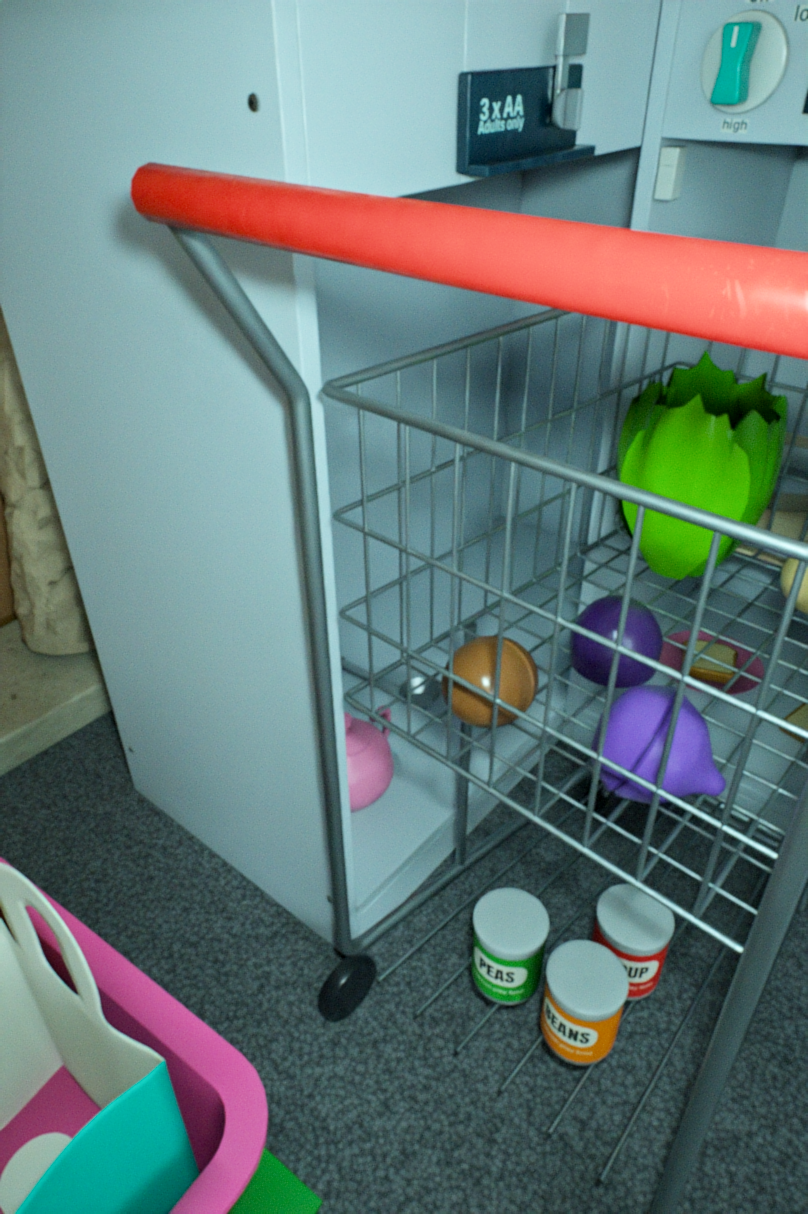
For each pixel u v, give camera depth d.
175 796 0.723
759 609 0.929
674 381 0.524
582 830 0.737
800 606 0.483
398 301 0.808
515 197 0.893
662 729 0.351
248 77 0.326
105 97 0.384
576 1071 0.568
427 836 0.671
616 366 0.618
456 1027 0.593
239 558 0.485
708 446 0.461
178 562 0.534
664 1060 0.505
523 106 0.419
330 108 0.340
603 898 0.531
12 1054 0.456
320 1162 0.525
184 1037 0.423
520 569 1.003
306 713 0.514
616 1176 0.517
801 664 0.464
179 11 0.333
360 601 0.423
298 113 0.329
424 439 0.922
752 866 0.705
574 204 0.867
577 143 0.484
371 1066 0.572
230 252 0.375
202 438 0.455
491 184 0.854
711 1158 0.525
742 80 0.472
